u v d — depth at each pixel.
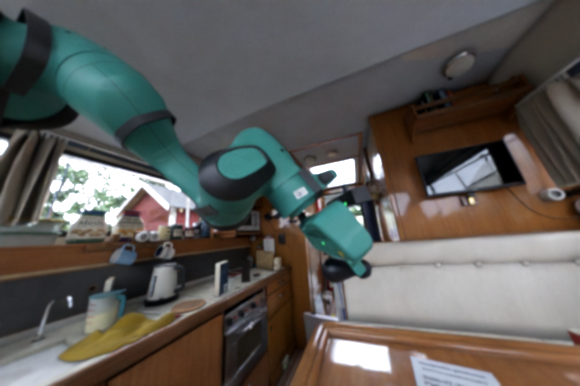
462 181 0.843
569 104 0.599
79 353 0.491
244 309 1.019
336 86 0.969
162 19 0.449
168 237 1.197
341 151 1.750
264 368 1.076
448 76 0.890
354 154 1.838
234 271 1.621
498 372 0.218
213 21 0.468
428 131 1.039
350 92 1.019
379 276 0.852
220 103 0.778
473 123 0.948
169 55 0.545
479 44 0.774
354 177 2.631
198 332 0.715
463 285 0.707
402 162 1.058
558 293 0.590
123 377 0.471
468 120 0.951
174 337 0.611
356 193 0.245
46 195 0.695
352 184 3.046
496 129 0.895
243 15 0.461
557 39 0.639
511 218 0.783
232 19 0.468
